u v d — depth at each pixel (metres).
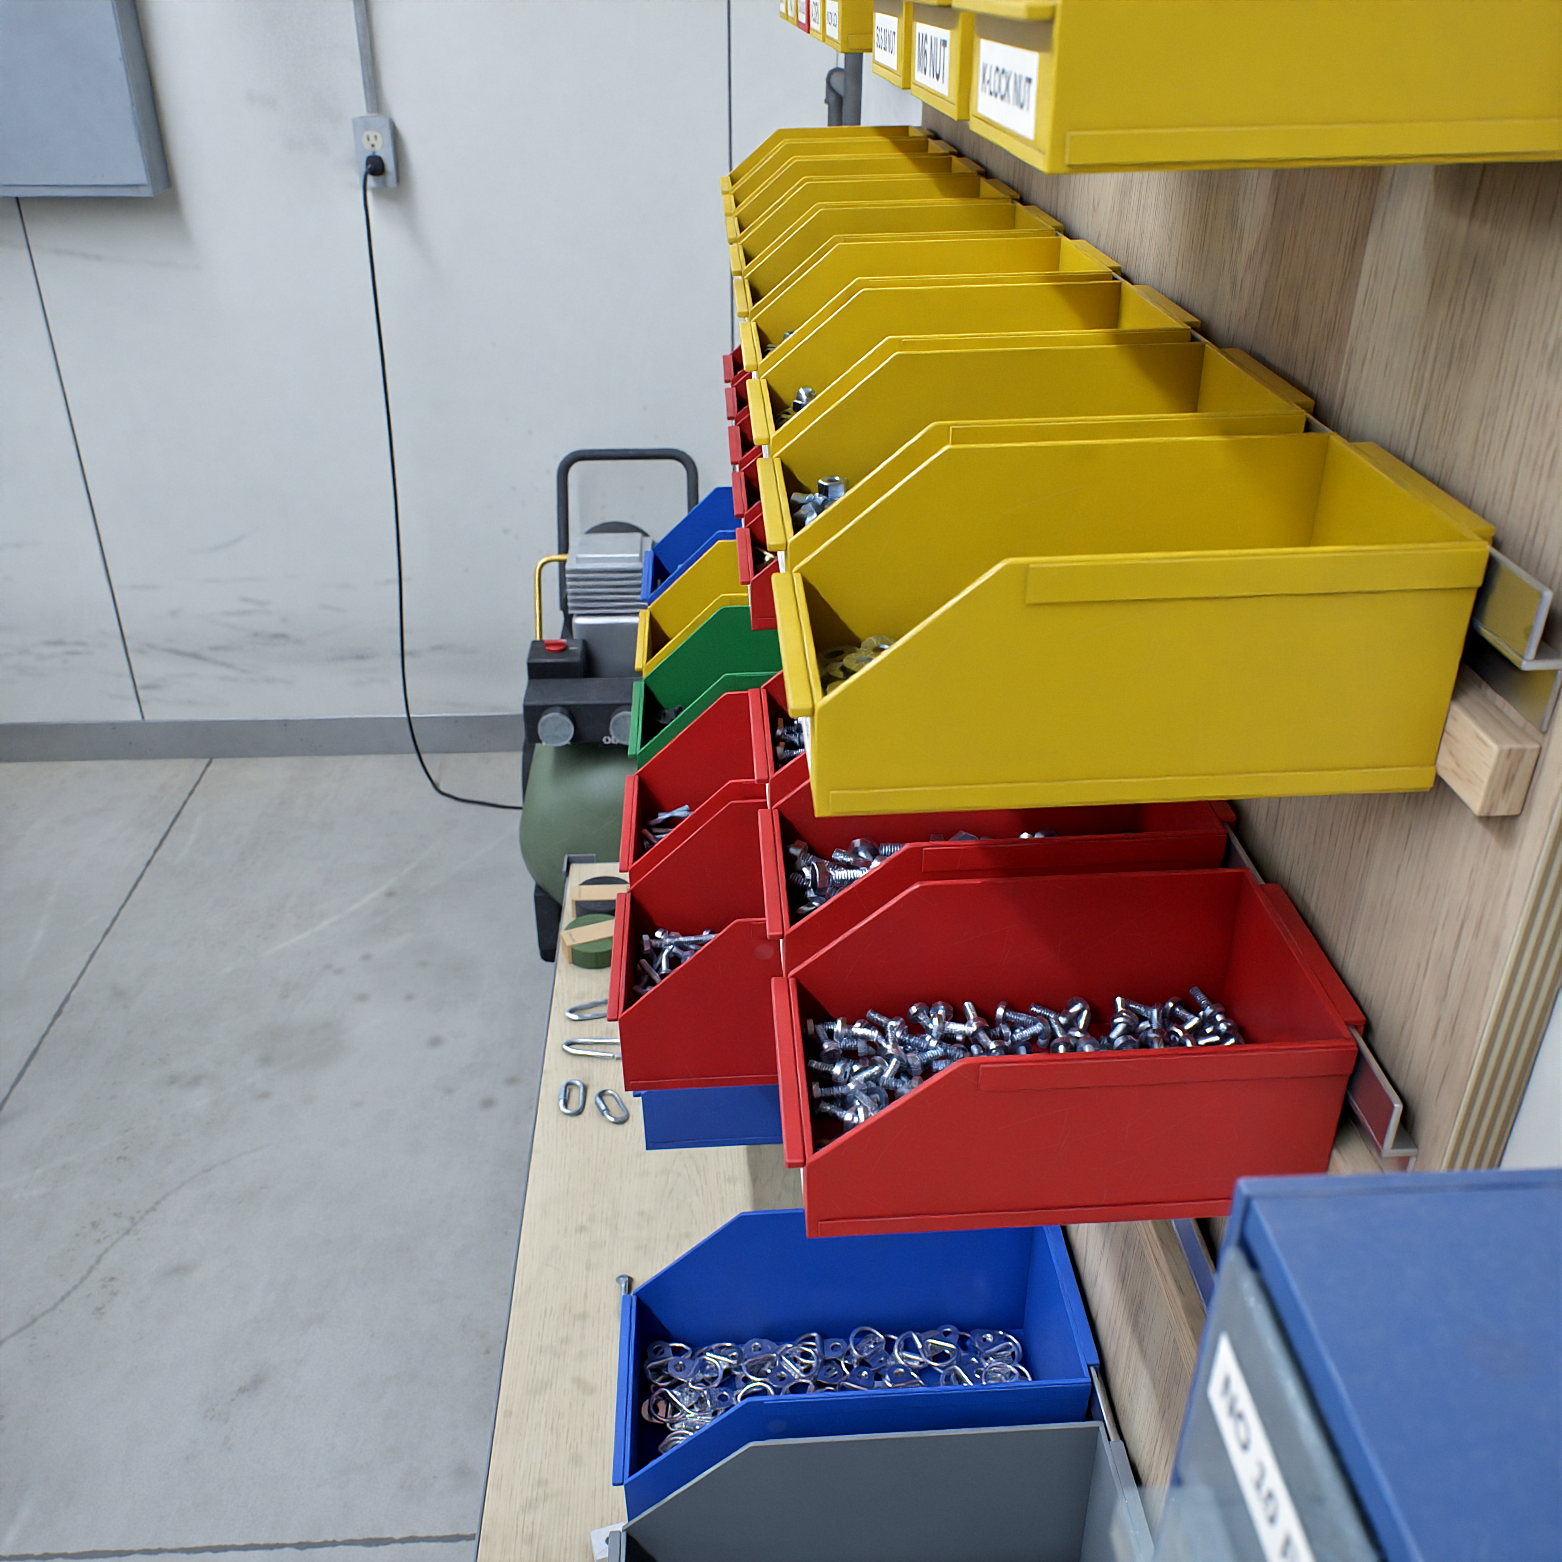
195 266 2.517
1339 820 0.504
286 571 2.803
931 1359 0.956
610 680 2.174
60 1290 1.792
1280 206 0.543
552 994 1.577
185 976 2.348
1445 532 0.395
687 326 2.611
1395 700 0.400
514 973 2.357
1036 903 0.553
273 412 2.650
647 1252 1.260
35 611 2.818
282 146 2.430
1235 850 0.572
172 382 2.614
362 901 2.537
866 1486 0.797
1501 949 0.402
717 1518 0.804
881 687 0.390
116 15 2.238
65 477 2.690
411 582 2.828
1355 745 0.407
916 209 0.916
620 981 0.903
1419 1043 0.450
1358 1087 0.467
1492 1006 0.409
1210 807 0.592
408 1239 1.865
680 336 2.619
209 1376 1.683
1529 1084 0.424
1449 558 0.378
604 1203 1.309
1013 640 0.385
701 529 1.556
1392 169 0.455
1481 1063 0.419
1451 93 0.323
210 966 2.371
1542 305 0.376
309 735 2.978
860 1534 0.818
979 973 0.569
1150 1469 0.745
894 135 1.373
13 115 2.297
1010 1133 0.474
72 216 2.467
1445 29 0.317
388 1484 1.564
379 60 2.373
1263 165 0.329
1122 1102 0.470
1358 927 0.491
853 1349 0.955
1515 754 0.381
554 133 2.441
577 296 2.575
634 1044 0.880
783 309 0.817
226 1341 1.726
